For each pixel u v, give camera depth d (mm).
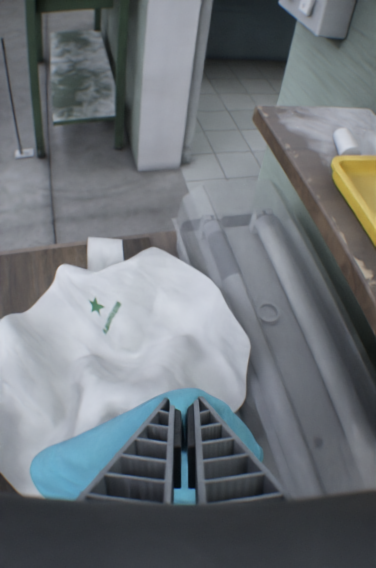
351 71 532
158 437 131
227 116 2583
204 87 2781
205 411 141
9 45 3033
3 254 638
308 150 434
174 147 2130
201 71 1876
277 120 463
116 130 2187
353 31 507
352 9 491
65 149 2252
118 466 112
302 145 439
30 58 1780
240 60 3109
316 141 447
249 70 3016
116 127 2174
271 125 455
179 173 2208
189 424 134
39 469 299
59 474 268
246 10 2824
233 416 208
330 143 448
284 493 96
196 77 1894
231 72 2962
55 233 1891
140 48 1793
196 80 1906
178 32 1686
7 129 2332
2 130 2324
